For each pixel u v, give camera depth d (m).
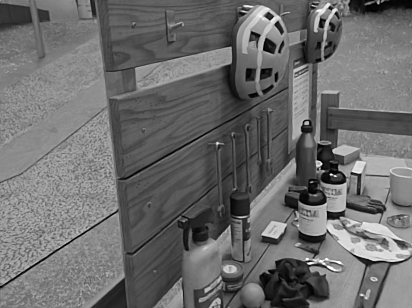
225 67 1.052
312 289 0.970
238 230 1.077
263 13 1.031
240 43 1.016
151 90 0.788
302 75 1.644
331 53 1.623
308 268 1.061
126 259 0.795
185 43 0.878
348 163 1.753
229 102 1.092
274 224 1.246
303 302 0.933
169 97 0.843
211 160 1.031
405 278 1.034
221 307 0.883
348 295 0.978
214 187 1.065
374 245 1.166
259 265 1.092
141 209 0.795
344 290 0.994
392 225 1.264
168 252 0.895
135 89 0.779
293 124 1.601
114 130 0.728
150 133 0.798
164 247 0.879
